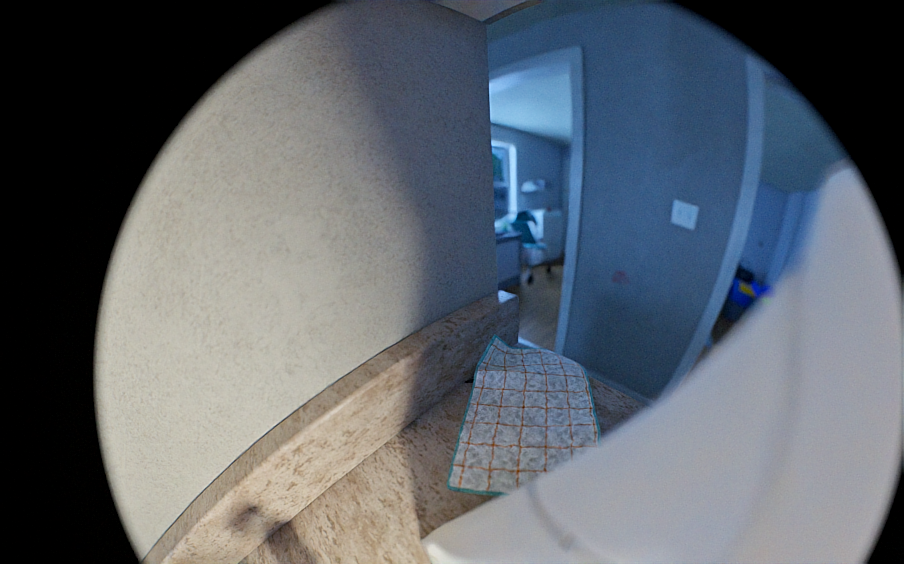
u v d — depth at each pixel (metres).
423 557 0.179
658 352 1.152
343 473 0.236
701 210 0.600
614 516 0.053
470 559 0.114
